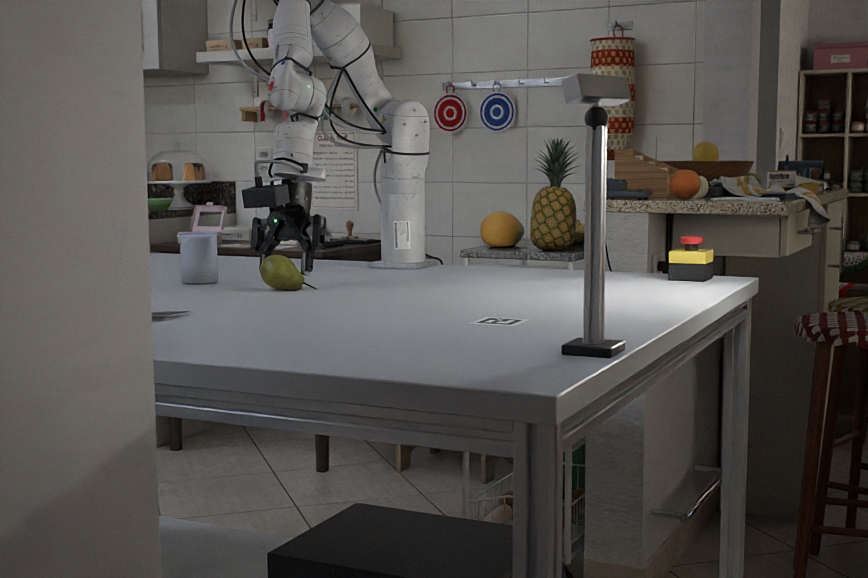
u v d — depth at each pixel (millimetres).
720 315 1784
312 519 3426
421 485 3774
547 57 3951
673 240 2842
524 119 4016
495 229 2892
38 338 988
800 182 3291
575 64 3907
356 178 4356
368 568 1788
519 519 1117
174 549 2500
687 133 3755
